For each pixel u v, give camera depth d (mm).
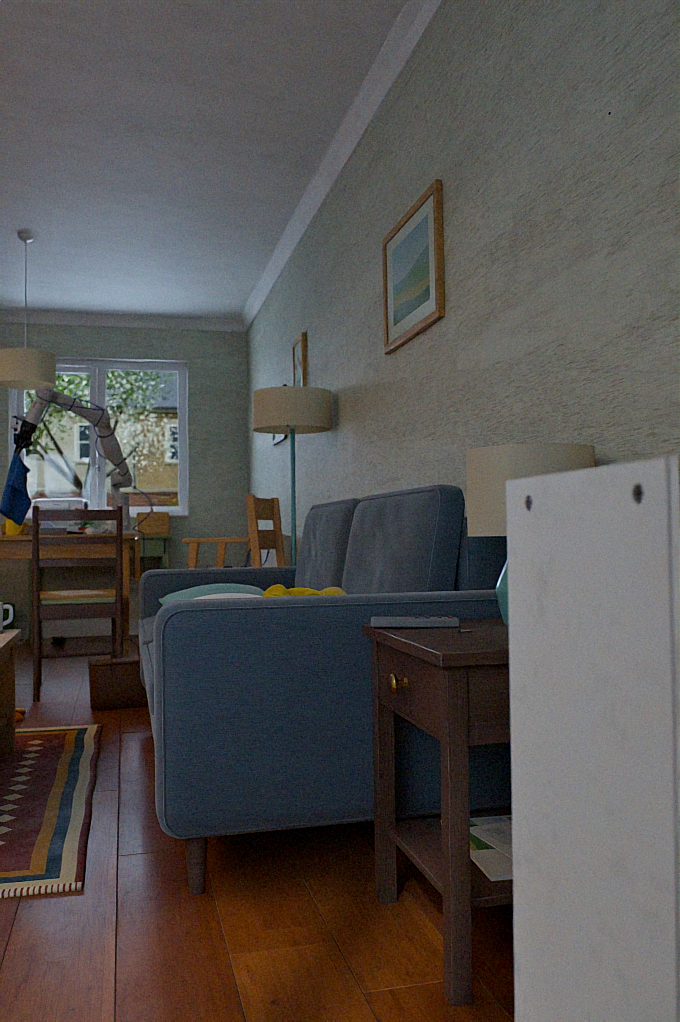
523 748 829
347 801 1777
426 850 1560
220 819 1715
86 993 1366
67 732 3188
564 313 1886
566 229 1873
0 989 1378
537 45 1992
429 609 1843
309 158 3813
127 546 4439
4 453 6294
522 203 2079
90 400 6533
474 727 1348
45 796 2402
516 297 2116
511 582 854
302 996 1352
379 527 2402
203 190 4150
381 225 3216
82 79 3108
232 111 3372
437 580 2026
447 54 2548
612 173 1693
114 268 5337
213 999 1346
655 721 621
